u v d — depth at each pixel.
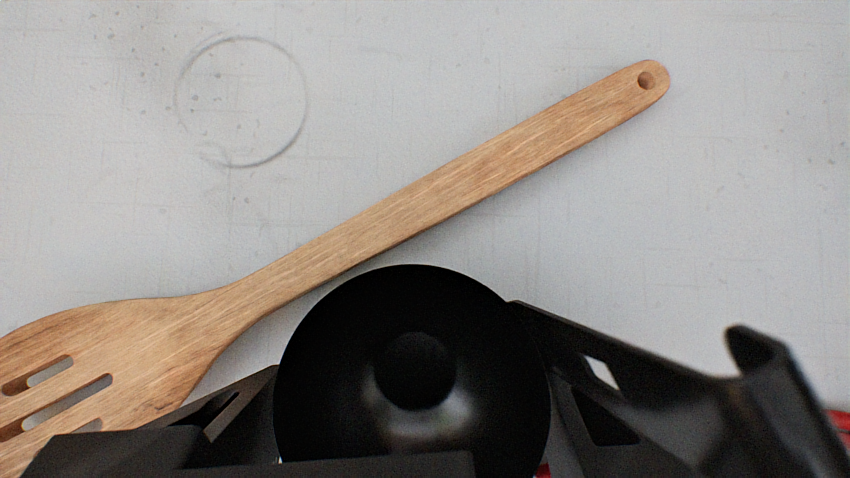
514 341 0.126
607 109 0.148
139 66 0.160
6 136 0.158
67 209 0.155
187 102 0.159
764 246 0.154
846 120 0.159
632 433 0.098
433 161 0.157
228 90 0.160
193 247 0.154
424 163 0.157
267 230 0.154
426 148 0.157
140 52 0.161
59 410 0.148
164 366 0.137
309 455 0.119
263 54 0.161
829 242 0.154
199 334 0.136
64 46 0.161
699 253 0.154
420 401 0.147
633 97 0.149
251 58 0.161
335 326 0.134
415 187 0.142
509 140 0.145
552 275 0.153
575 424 0.100
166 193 0.156
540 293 0.152
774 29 0.162
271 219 0.155
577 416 0.102
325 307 0.120
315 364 0.131
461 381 0.146
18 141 0.158
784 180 0.156
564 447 0.103
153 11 0.163
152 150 0.157
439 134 0.158
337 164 0.157
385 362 0.148
